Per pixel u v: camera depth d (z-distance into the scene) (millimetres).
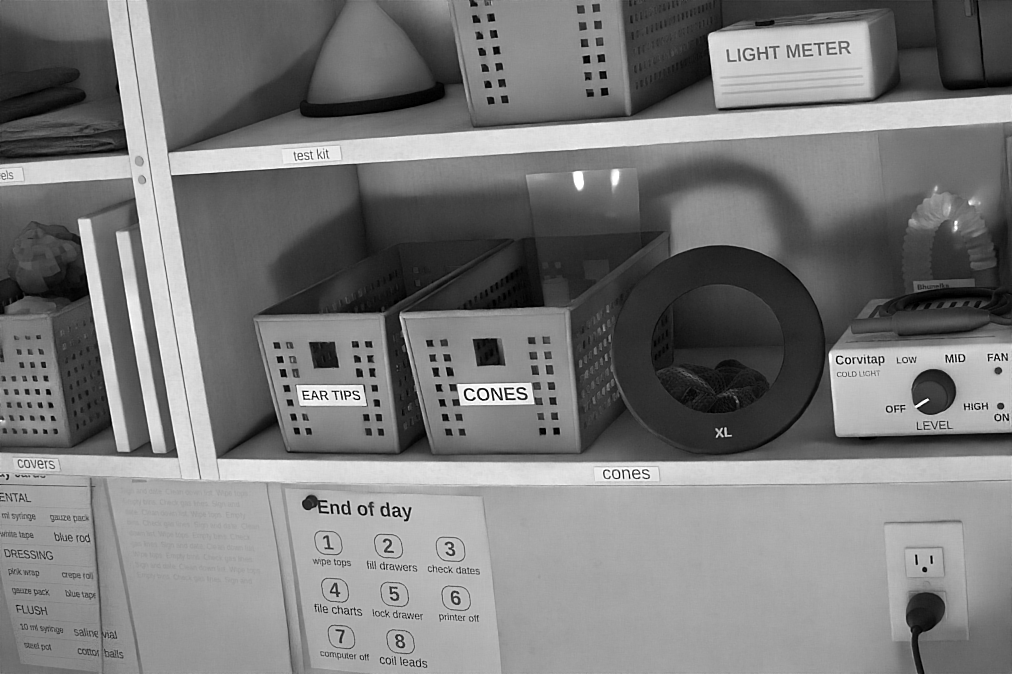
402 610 1851
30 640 2024
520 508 1792
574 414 1420
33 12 1871
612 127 1352
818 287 1651
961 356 1328
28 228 1720
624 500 1755
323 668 1895
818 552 1700
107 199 1879
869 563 1686
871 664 1702
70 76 1763
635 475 1393
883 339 1371
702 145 1664
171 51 1492
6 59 1892
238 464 1508
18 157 1571
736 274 1425
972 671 1671
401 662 1860
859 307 1642
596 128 1357
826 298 1650
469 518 1810
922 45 1585
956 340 1342
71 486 1965
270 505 1883
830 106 1299
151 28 1466
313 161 1435
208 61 1544
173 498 1920
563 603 1795
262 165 1452
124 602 1967
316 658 1896
